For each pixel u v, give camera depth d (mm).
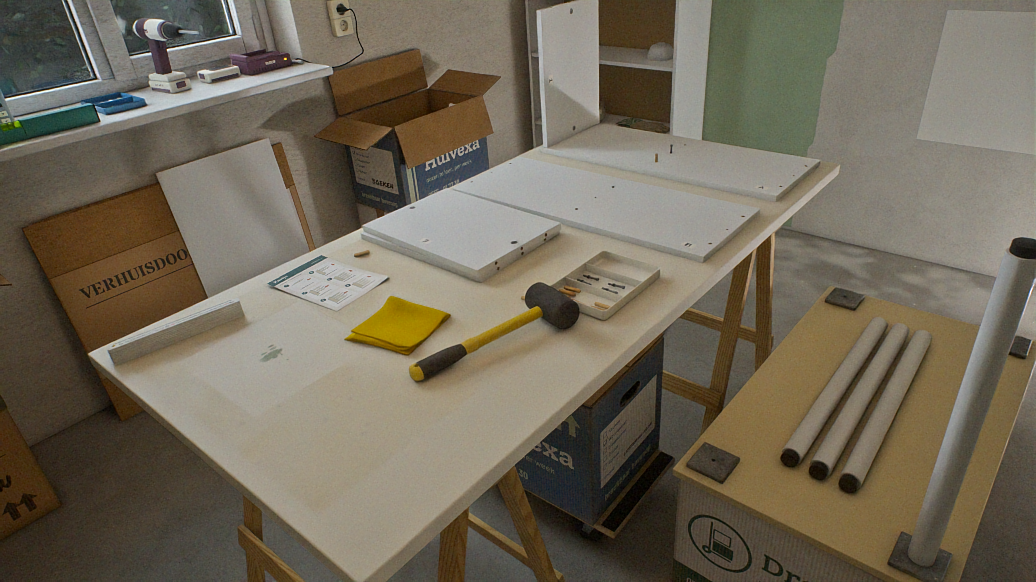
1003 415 1481
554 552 1702
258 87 2227
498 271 1428
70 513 1928
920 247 2797
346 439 1015
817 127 2857
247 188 2436
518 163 1938
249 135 2440
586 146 2024
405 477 940
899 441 1434
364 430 1029
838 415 1477
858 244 2955
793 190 1686
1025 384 1562
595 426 1455
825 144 2866
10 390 2097
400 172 2542
